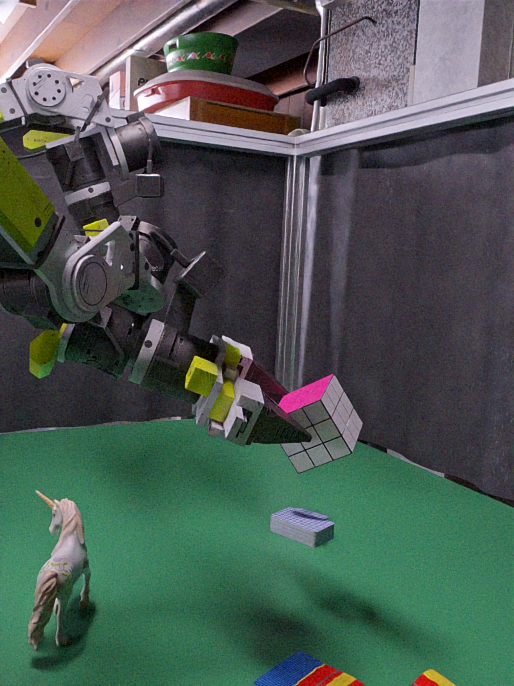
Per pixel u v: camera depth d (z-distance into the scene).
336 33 2.120
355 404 1.304
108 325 0.538
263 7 3.084
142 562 0.733
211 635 0.597
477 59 1.597
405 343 1.194
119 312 0.549
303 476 1.055
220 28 3.446
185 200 1.347
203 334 1.402
